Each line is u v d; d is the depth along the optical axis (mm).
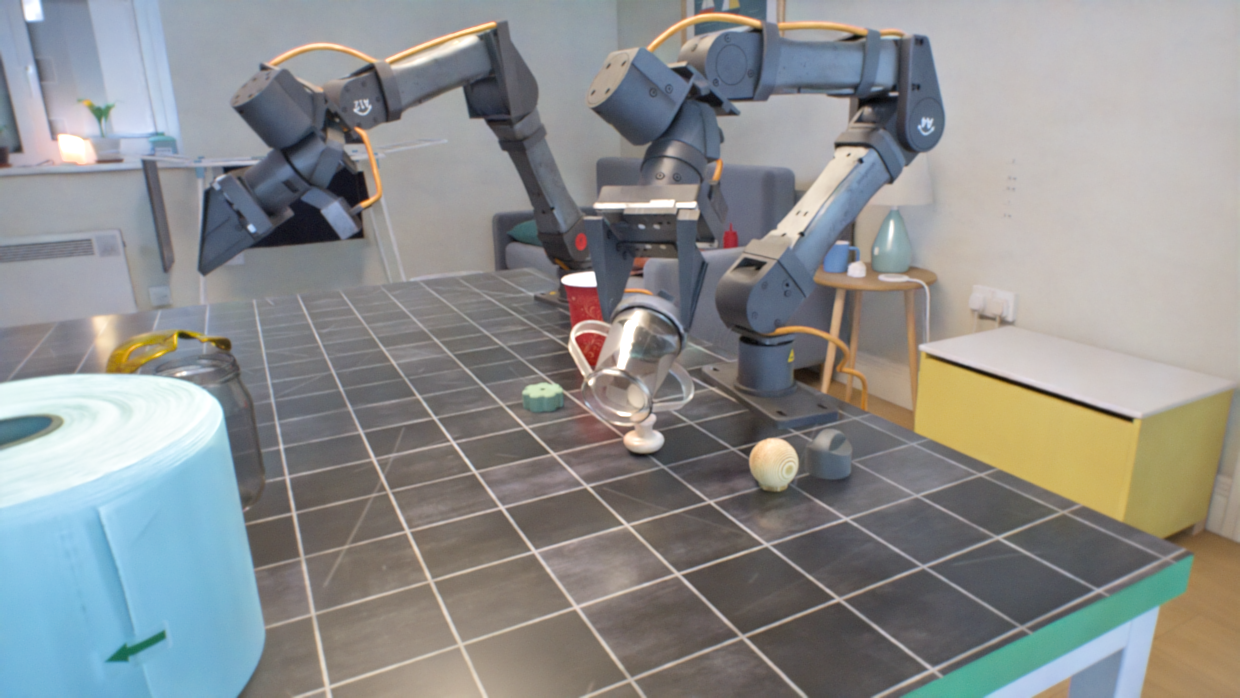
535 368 971
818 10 2841
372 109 909
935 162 2478
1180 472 1755
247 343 1121
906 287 2296
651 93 663
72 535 330
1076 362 1938
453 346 1078
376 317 1255
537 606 492
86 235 3276
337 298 1404
